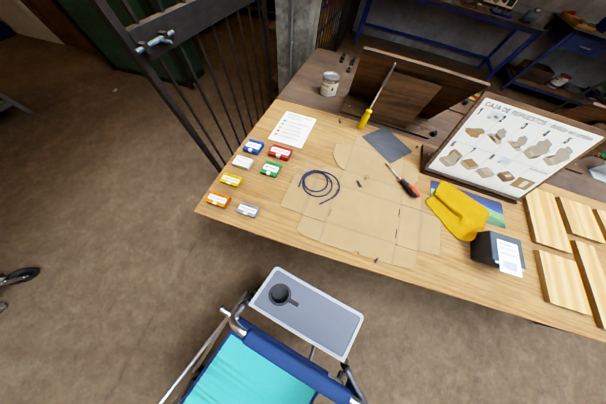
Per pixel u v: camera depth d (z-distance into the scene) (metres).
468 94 0.592
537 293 0.531
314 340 0.706
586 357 1.092
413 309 1.152
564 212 0.675
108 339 0.937
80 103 1.715
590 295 0.534
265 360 0.625
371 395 0.934
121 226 1.221
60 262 1.081
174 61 1.666
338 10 1.694
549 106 2.565
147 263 1.134
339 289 1.175
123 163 1.447
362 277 1.221
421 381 0.978
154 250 1.174
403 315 1.132
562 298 0.515
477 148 0.598
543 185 0.747
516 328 1.143
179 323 1.008
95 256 1.119
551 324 0.492
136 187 1.363
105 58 1.861
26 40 2.165
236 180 0.598
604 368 1.070
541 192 0.707
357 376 0.969
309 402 0.585
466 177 0.671
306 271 1.209
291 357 0.498
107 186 1.343
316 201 0.606
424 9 2.487
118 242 1.172
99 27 1.499
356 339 1.052
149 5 1.224
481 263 0.561
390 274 0.523
